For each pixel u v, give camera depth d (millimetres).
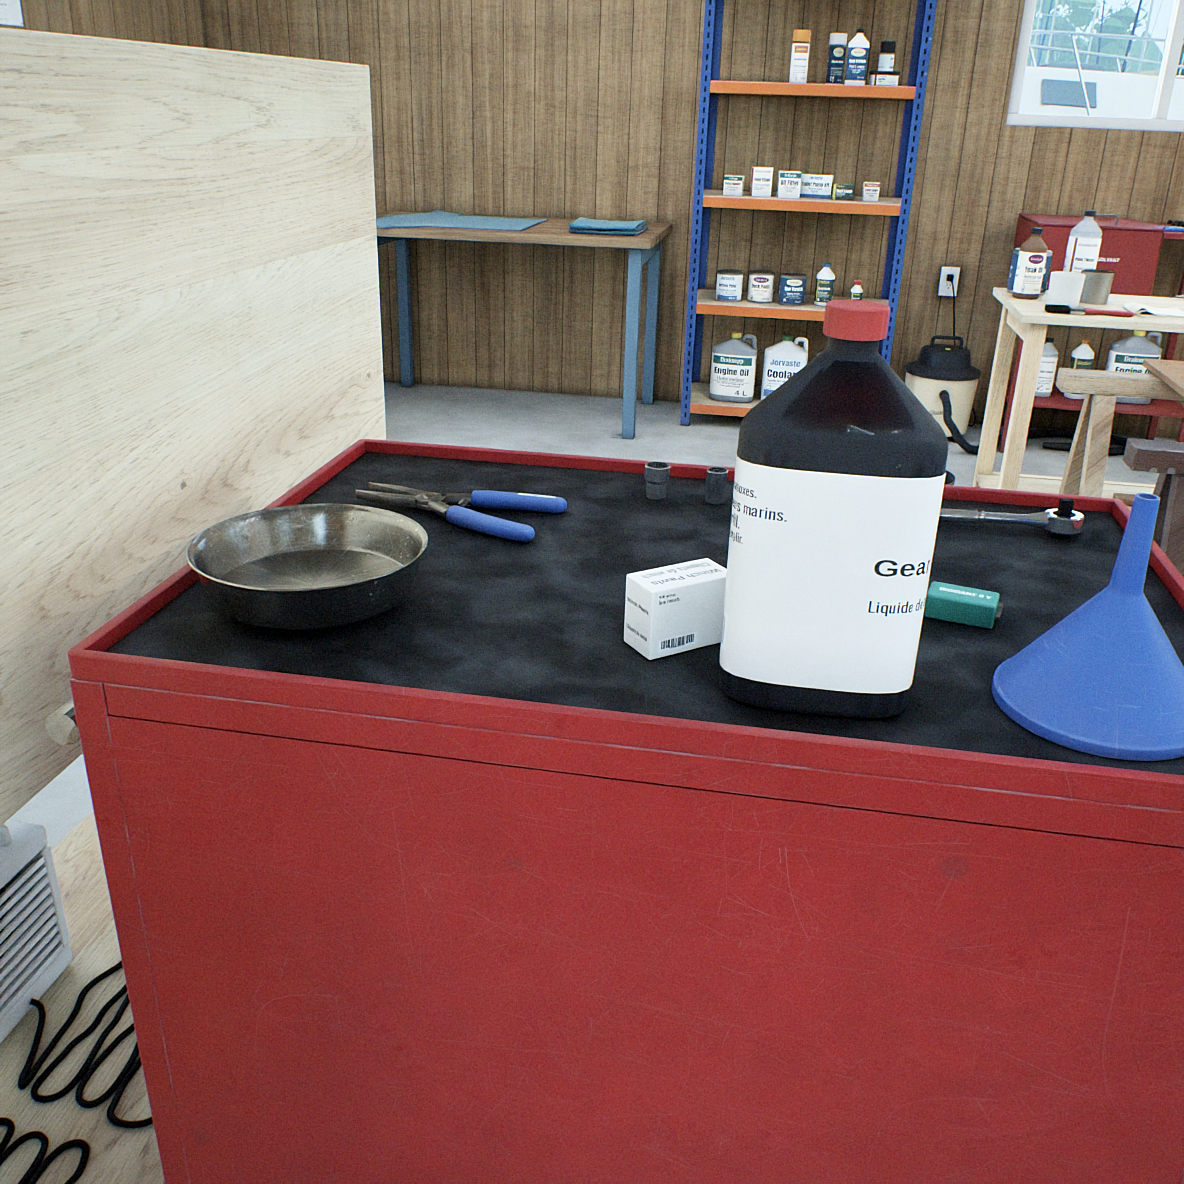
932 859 576
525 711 585
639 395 5224
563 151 4856
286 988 698
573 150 4847
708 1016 645
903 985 611
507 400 5135
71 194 761
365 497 893
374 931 665
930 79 4490
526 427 4715
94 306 800
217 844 661
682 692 625
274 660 646
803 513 558
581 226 4343
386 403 5026
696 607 662
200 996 715
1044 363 4516
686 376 4724
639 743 580
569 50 4691
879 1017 623
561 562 797
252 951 691
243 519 747
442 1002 678
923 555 563
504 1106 704
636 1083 676
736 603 591
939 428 551
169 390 910
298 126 1092
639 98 4716
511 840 620
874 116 4580
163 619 693
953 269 4716
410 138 4950
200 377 956
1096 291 3056
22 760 769
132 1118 1127
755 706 609
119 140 809
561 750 591
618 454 4386
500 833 620
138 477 878
